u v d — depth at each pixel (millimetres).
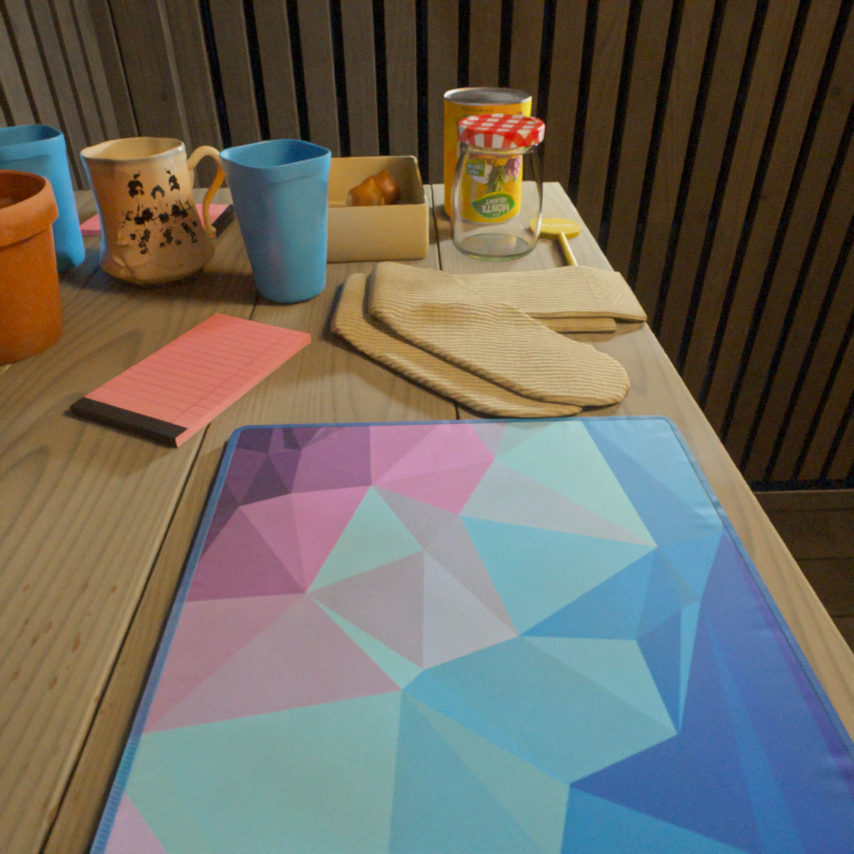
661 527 311
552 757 225
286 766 223
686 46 1052
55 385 421
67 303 517
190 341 452
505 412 383
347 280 520
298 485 336
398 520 316
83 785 223
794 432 1473
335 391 413
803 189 1180
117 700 247
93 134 975
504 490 332
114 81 1034
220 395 399
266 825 208
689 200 1186
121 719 241
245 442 365
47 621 276
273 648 260
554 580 286
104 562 302
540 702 241
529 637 263
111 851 203
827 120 1118
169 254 515
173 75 1033
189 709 240
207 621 270
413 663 254
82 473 352
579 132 3214
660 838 205
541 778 219
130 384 409
